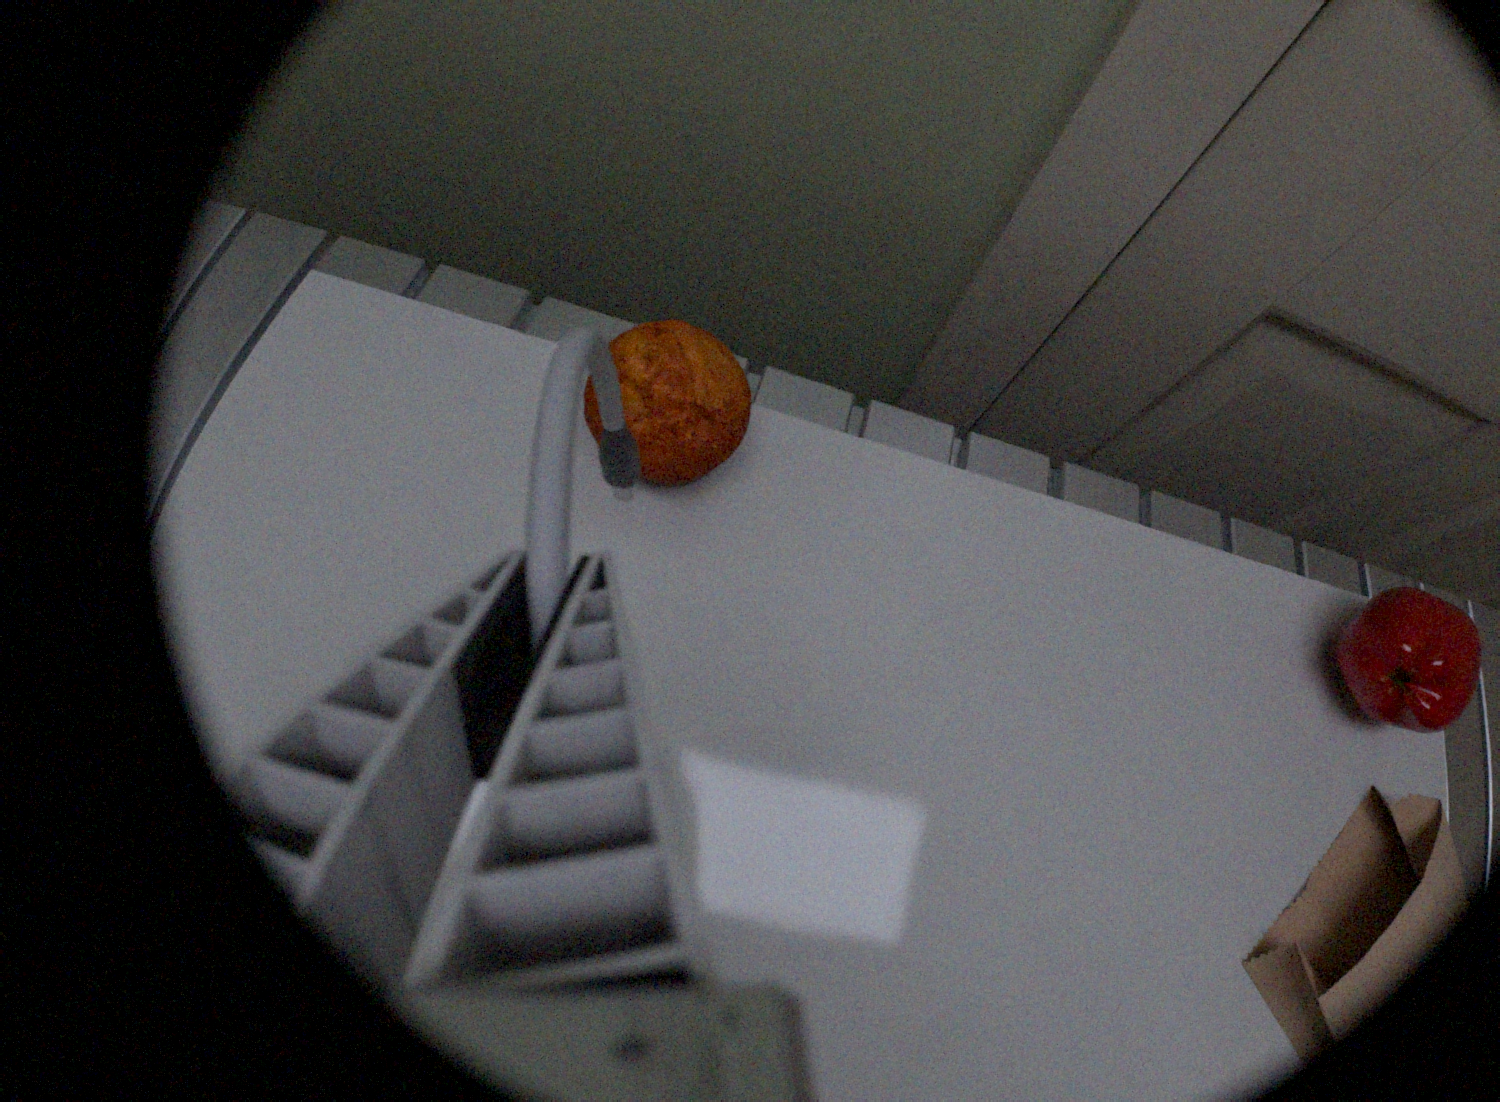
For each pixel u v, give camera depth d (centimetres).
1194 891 28.3
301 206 46.2
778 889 24.0
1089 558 34.5
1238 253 37.0
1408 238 33.1
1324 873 30.3
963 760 28.1
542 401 9.8
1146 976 26.0
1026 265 38.8
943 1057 22.7
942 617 30.7
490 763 7.7
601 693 7.4
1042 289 40.3
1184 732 31.7
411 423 27.4
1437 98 25.9
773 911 23.6
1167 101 28.3
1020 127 32.7
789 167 37.4
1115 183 32.8
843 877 24.8
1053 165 32.6
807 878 24.4
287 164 42.0
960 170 35.6
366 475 25.9
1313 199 32.7
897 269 43.2
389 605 24.2
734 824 24.6
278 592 23.0
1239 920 28.2
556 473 9.4
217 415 24.7
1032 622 32.0
